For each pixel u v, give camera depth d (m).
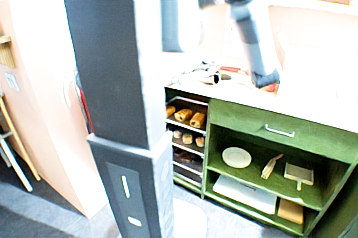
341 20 0.862
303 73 0.766
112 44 0.357
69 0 0.342
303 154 1.282
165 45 0.441
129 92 0.399
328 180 0.995
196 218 1.048
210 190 1.407
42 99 0.835
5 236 1.090
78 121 1.036
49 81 0.842
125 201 0.601
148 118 0.419
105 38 0.356
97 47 0.373
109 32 0.347
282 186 1.095
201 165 1.421
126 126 0.453
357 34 0.846
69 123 0.991
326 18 0.898
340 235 0.786
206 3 0.431
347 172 0.787
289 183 1.112
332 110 0.780
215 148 1.330
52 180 1.397
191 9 0.401
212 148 1.262
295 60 0.760
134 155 0.468
